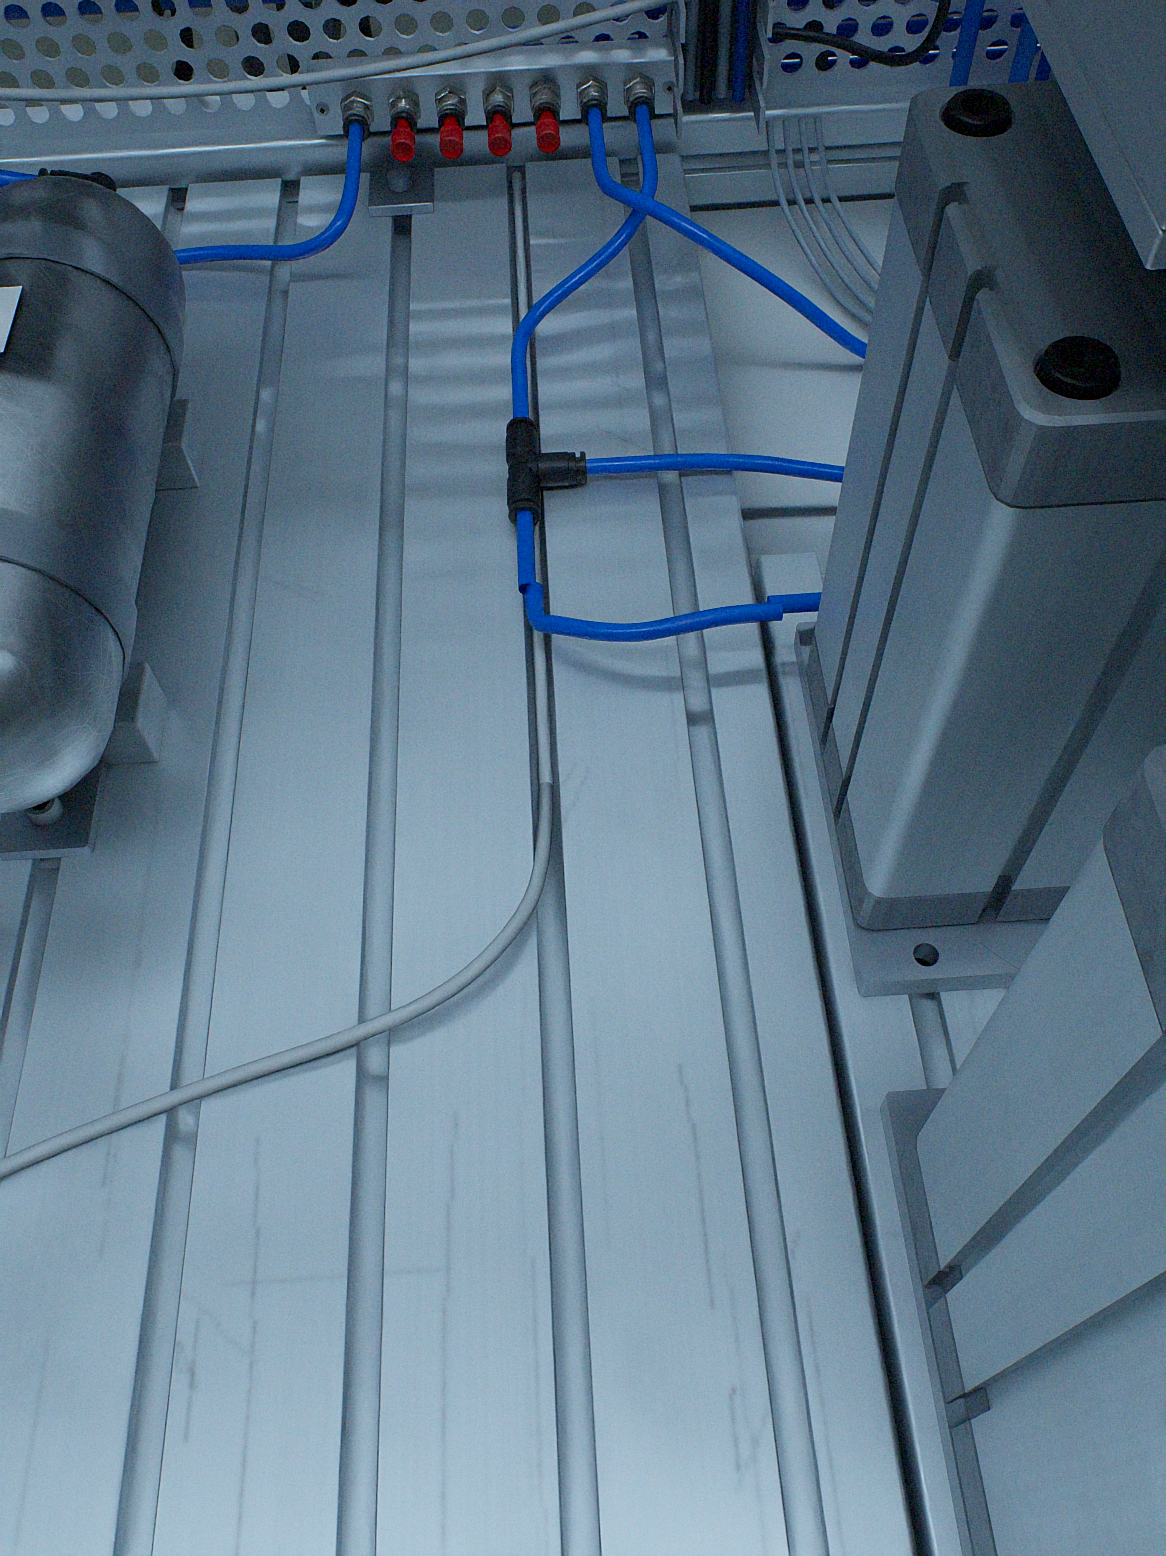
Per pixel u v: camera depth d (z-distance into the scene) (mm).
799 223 587
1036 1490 225
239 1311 309
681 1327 304
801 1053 340
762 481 499
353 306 514
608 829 379
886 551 287
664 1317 305
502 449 467
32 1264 317
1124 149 177
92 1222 322
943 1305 280
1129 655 253
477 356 496
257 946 362
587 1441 303
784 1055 340
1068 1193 200
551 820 385
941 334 235
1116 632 242
